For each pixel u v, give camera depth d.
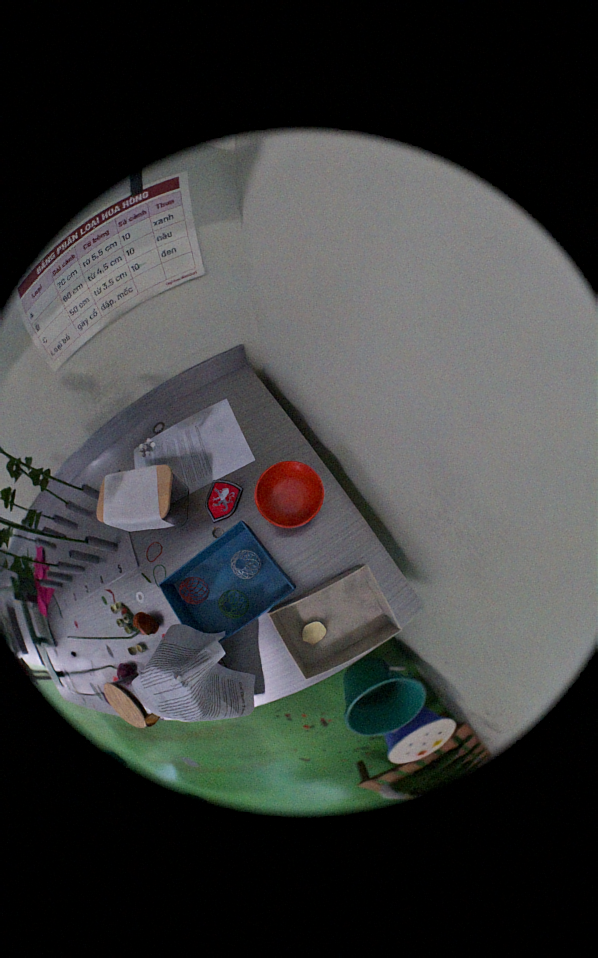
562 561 0.078
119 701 0.096
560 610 0.067
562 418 0.065
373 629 0.292
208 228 0.198
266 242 0.222
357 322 0.211
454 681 0.382
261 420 0.479
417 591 0.421
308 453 0.441
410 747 0.275
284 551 0.359
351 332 0.231
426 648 0.525
